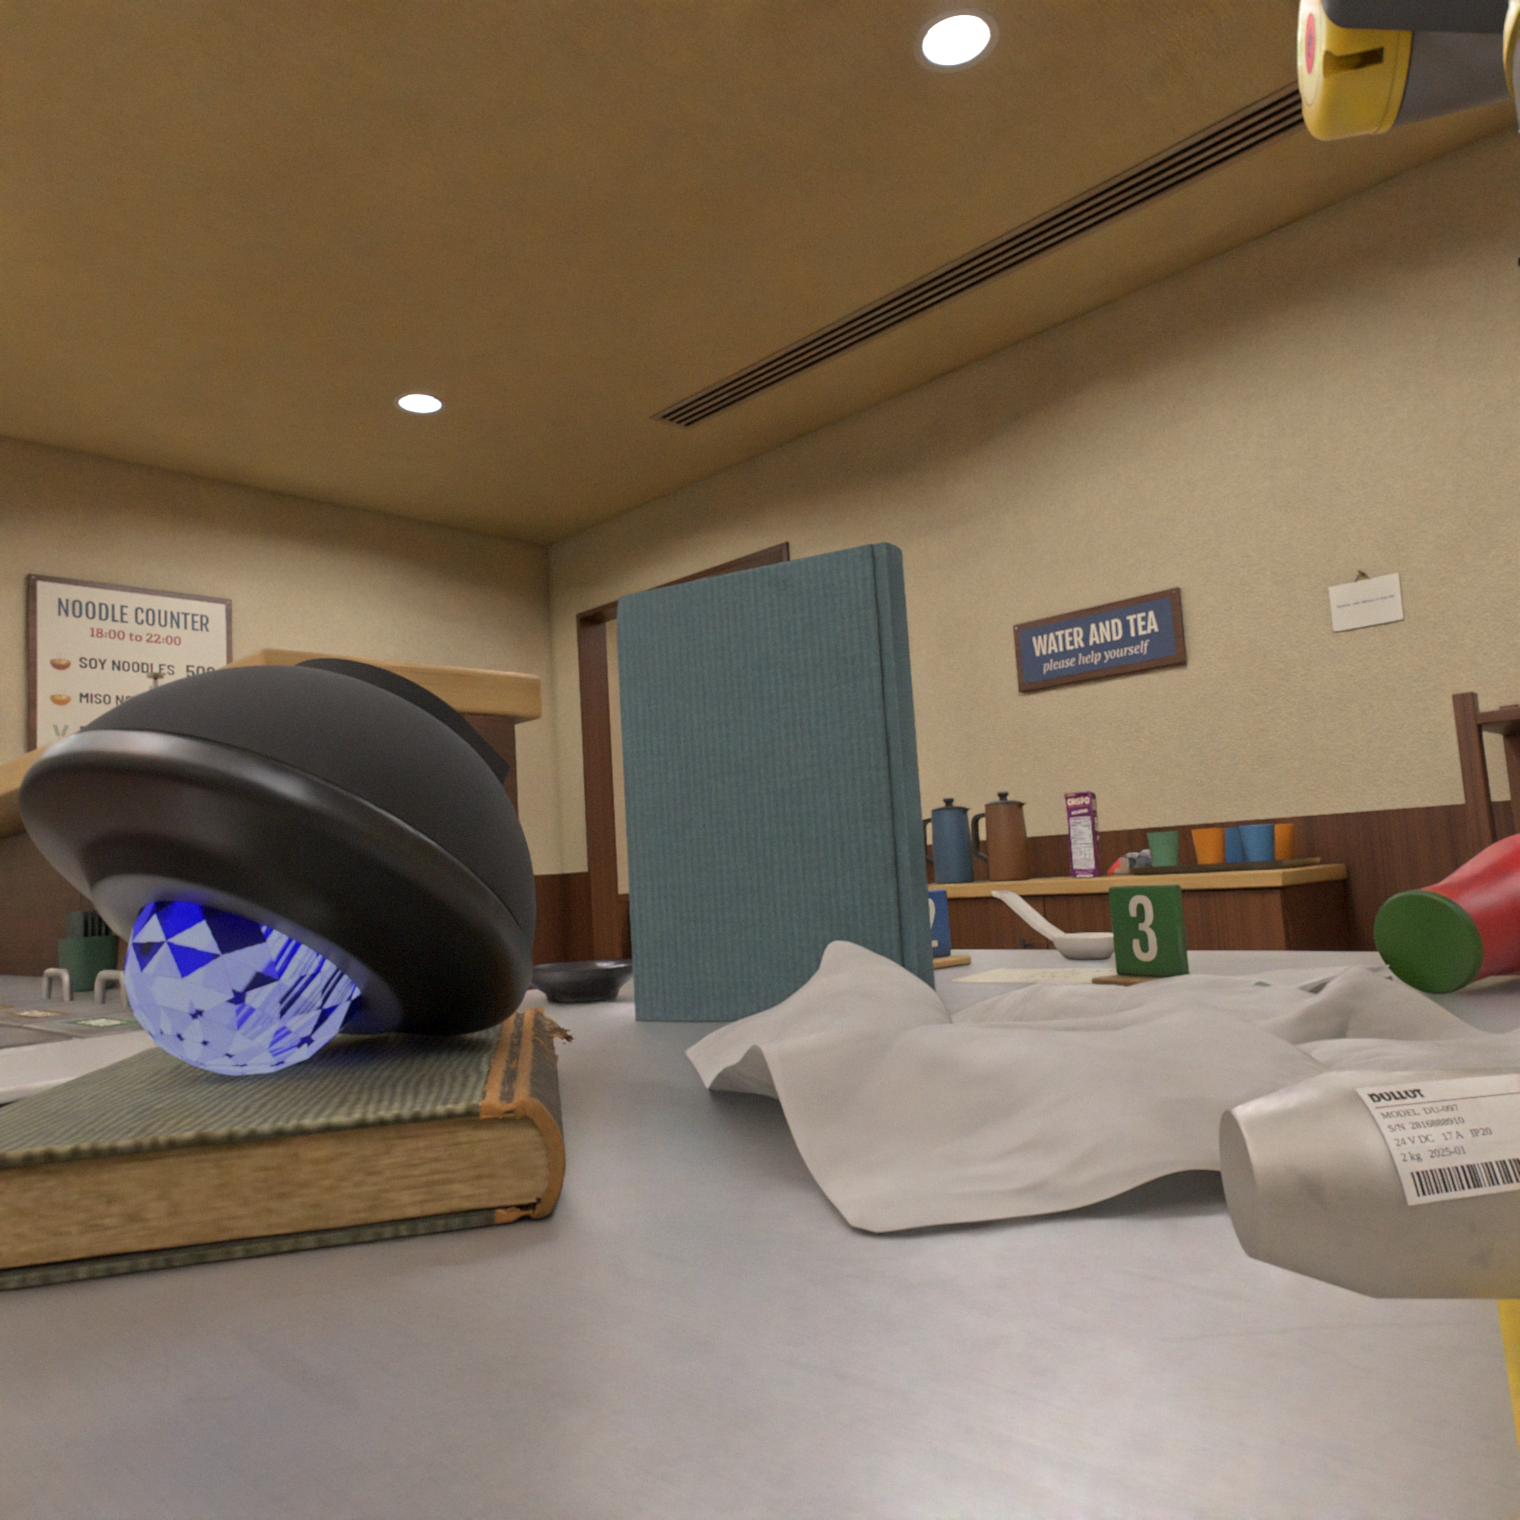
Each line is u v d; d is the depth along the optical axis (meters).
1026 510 3.306
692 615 0.676
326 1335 0.218
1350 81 0.373
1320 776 2.718
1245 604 2.854
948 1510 0.146
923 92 2.249
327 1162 0.277
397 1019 0.373
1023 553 3.308
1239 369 2.885
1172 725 2.977
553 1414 0.179
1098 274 2.985
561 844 4.878
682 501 4.384
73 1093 0.345
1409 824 2.584
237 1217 0.272
